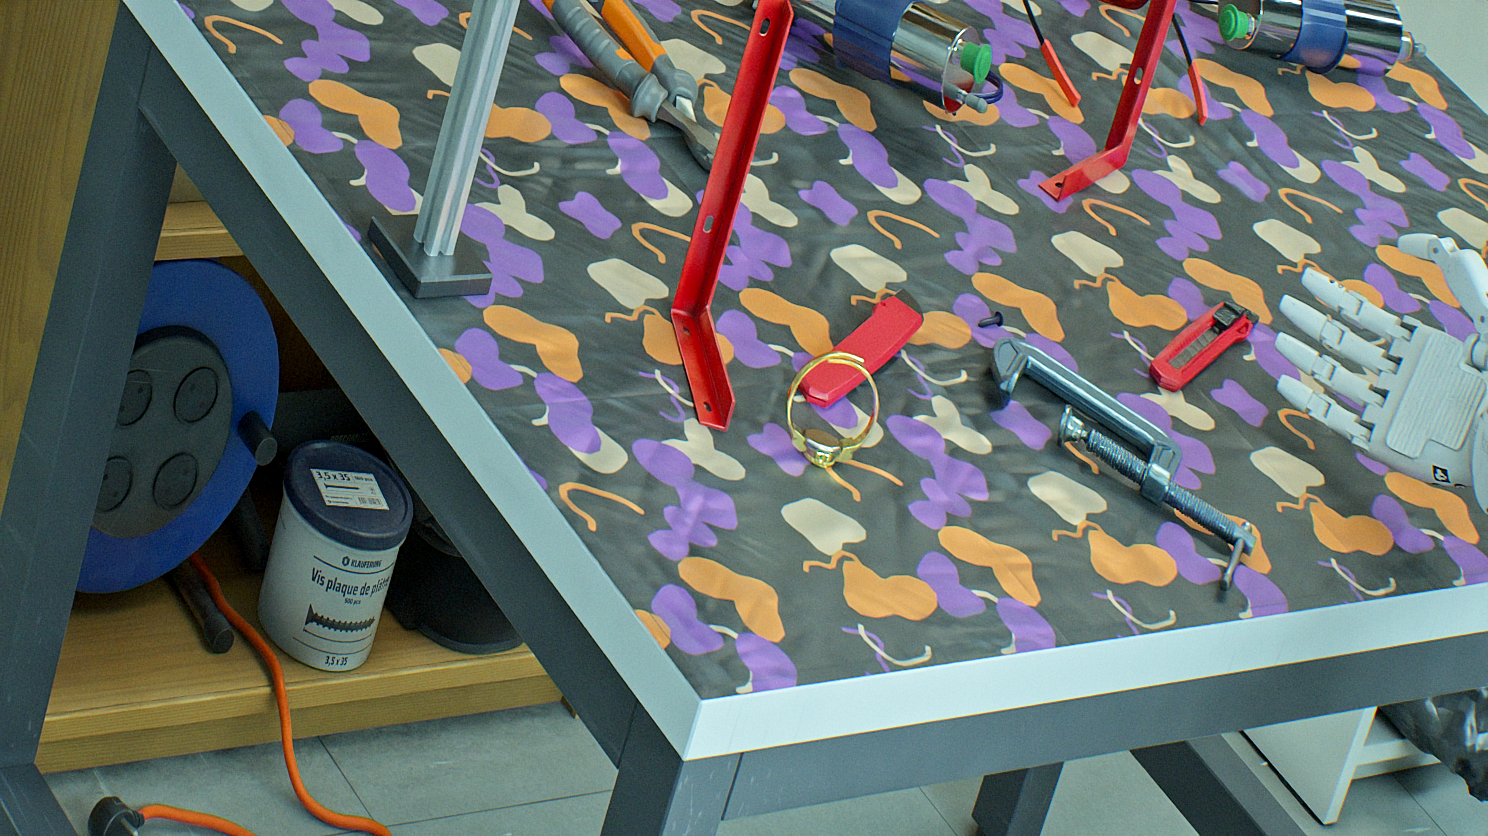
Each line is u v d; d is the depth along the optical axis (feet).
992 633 8.415
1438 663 9.385
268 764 11.806
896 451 8.842
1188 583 8.840
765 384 8.868
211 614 11.761
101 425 9.782
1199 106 10.664
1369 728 13.513
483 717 12.340
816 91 10.027
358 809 11.790
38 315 10.912
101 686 11.441
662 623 8.029
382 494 11.897
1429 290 10.364
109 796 11.256
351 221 8.792
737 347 8.948
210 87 9.163
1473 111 11.333
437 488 8.574
